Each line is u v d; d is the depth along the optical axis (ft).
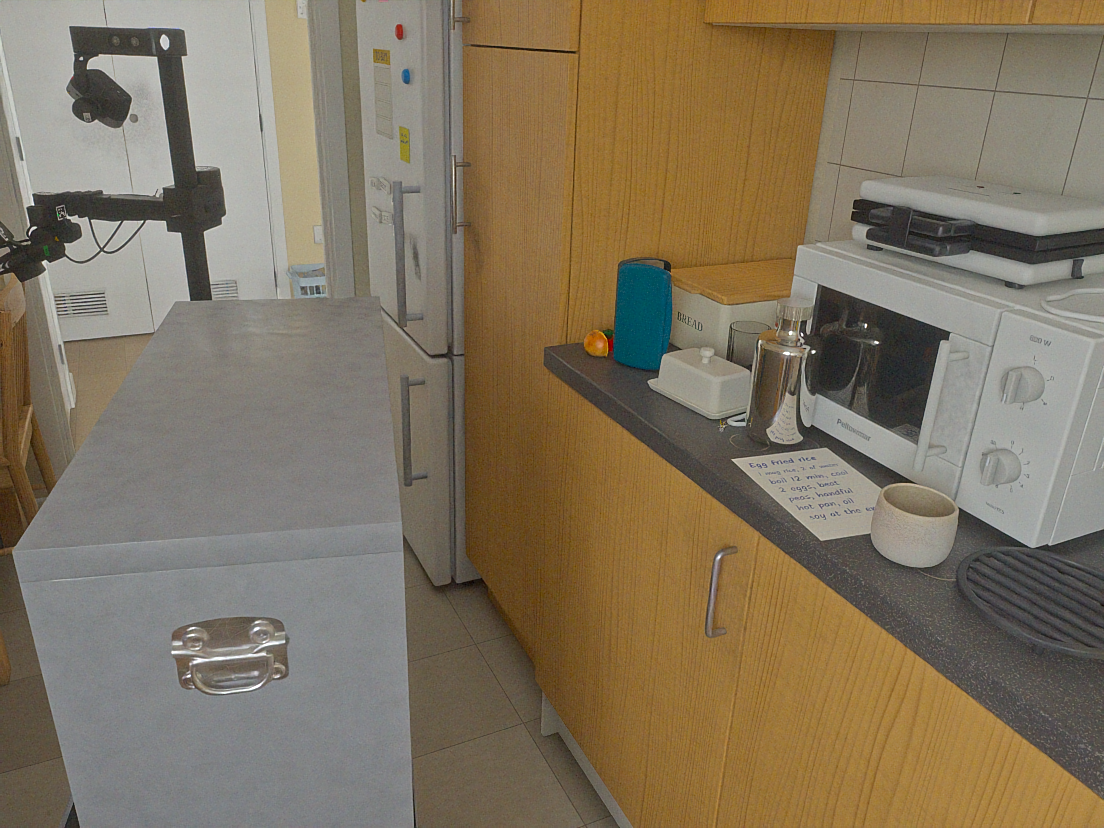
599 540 4.836
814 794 3.418
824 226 5.630
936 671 2.769
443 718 6.420
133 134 12.921
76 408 11.297
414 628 7.375
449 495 7.407
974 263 3.423
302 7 13.194
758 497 3.502
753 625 3.625
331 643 2.188
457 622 7.470
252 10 12.976
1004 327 3.088
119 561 1.982
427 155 6.238
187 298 14.110
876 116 5.120
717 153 5.224
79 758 2.167
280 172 14.010
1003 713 2.538
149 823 2.292
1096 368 2.867
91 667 2.074
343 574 2.116
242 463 2.342
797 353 3.727
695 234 5.373
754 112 5.230
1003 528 3.211
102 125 12.708
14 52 11.943
